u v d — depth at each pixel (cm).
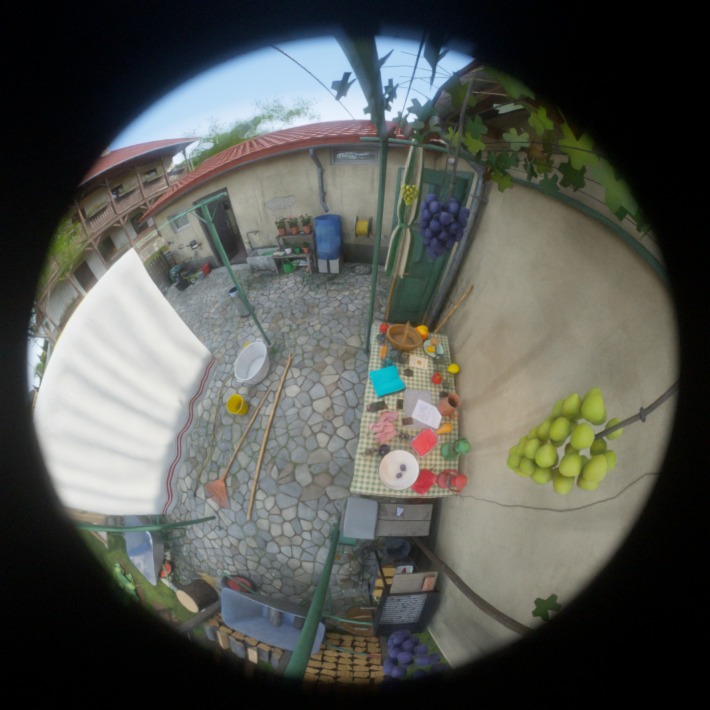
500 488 58.1
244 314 272.6
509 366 74.9
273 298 300.9
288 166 193.5
